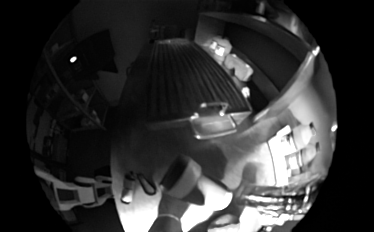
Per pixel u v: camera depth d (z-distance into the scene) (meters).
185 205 0.115
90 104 1.028
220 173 0.150
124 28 0.414
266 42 0.187
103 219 0.346
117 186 0.116
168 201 0.118
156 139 0.175
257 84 0.330
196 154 0.167
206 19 0.336
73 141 0.807
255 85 0.334
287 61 0.131
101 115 1.012
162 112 0.203
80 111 0.597
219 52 0.374
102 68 0.459
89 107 1.045
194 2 0.305
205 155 0.167
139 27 0.461
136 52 0.682
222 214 0.102
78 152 0.758
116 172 0.130
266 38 0.173
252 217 0.081
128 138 0.168
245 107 0.200
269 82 0.256
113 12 0.211
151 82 0.211
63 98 0.581
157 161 0.154
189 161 0.108
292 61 0.106
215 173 0.150
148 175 0.139
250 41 0.275
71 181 0.442
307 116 0.095
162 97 0.225
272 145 0.168
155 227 0.053
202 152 0.170
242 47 0.350
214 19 0.330
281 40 0.077
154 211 0.103
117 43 0.517
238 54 0.388
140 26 0.455
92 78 0.617
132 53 0.676
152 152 0.161
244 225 0.072
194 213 0.106
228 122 0.210
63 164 0.450
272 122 0.230
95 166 0.755
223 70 0.284
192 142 0.178
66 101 0.540
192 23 0.514
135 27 0.448
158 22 0.466
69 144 0.750
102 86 0.871
